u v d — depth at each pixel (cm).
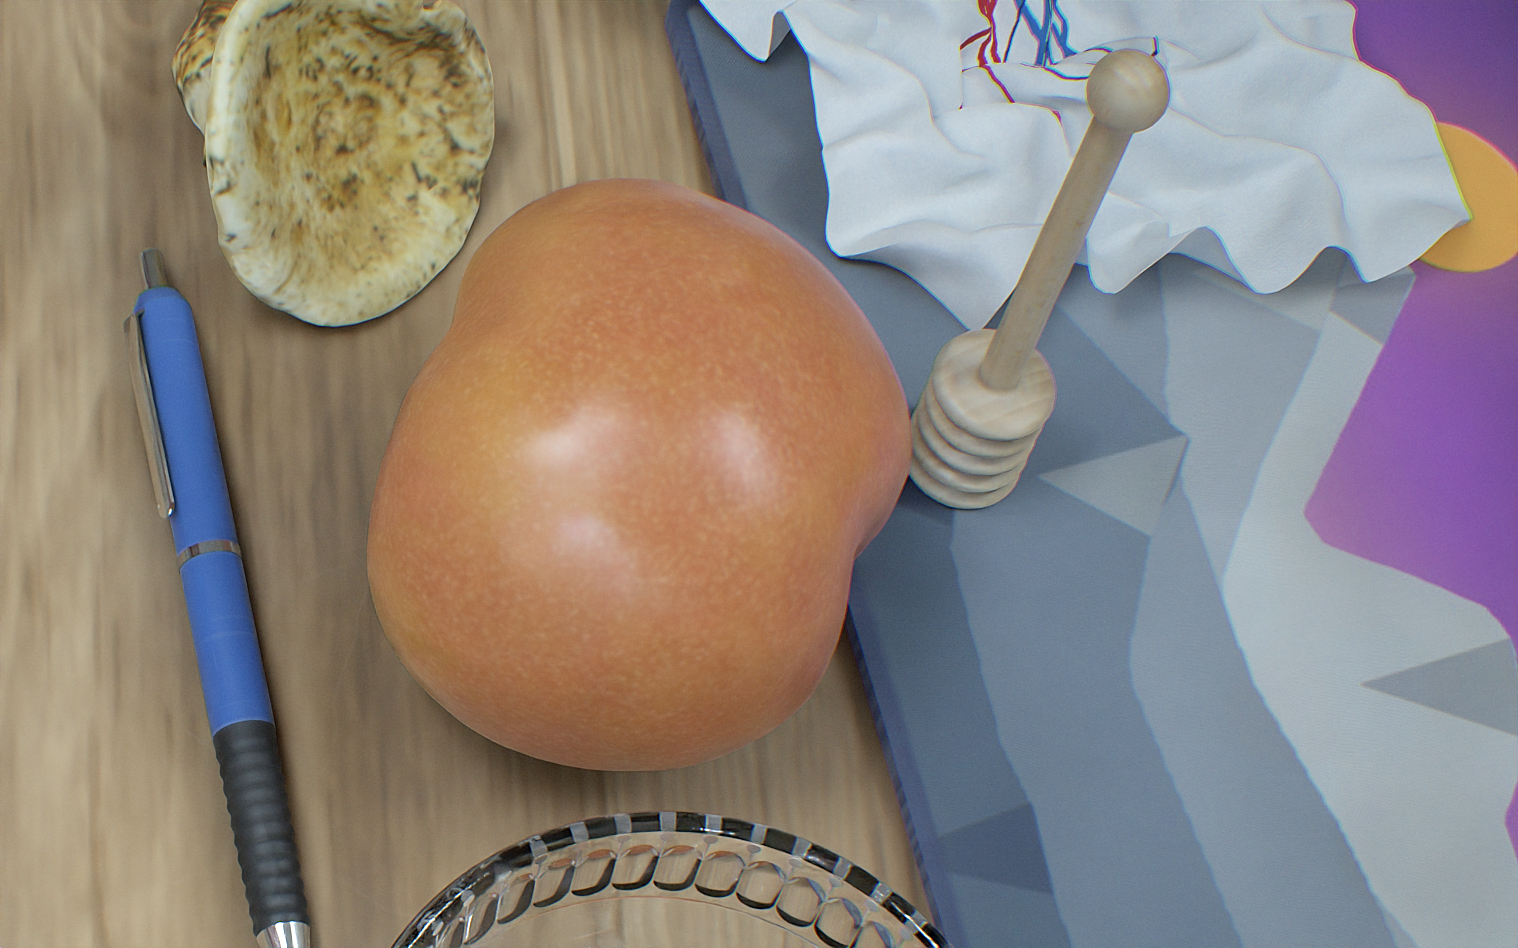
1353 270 69.7
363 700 64.3
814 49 68.5
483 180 69.1
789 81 70.2
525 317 59.3
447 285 68.1
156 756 63.5
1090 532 66.6
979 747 64.6
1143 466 67.3
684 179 69.6
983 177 69.2
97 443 66.0
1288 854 64.2
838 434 59.4
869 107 69.2
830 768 64.6
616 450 58.1
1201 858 64.0
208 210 68.3
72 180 68.3
